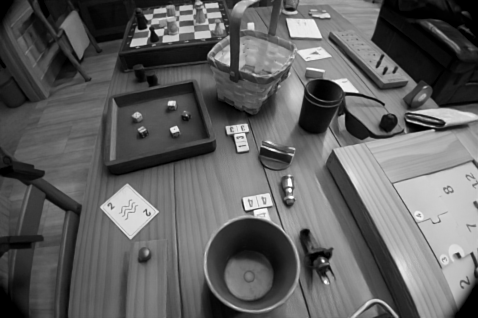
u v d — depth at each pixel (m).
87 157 1.395
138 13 0.648
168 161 0.452
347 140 0.490
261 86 0.448
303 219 0.386
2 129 1.566
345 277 0.329
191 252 0.355
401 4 1.577
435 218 0.330
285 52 0.545
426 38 1.446
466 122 0.431
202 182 0.430
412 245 0.307
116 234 0.371
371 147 0.416
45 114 1.648
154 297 0.282
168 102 0.556
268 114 0.540
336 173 0.416
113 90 0.602
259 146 0.482
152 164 0.445
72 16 1.737
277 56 0.562
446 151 0.409
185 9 0.775
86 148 1.439
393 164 0.393
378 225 0.328
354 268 0.336
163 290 0.288
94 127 1.551
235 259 0.341
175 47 0.617
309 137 0.496
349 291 0.317
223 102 0.566
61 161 1.377
